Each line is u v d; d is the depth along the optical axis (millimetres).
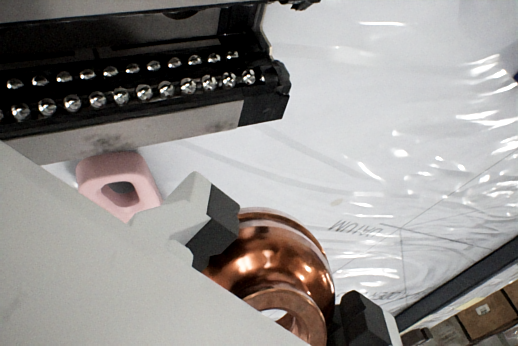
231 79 157
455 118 324
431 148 346
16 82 144
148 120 150
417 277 646
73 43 151
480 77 293
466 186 437
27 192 72
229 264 134
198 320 78
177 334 73
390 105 280
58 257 68
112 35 154
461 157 380
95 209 80
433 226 494
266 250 135
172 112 152
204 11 160
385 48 237
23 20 109
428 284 707
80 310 65
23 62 147
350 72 241
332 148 294
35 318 59
